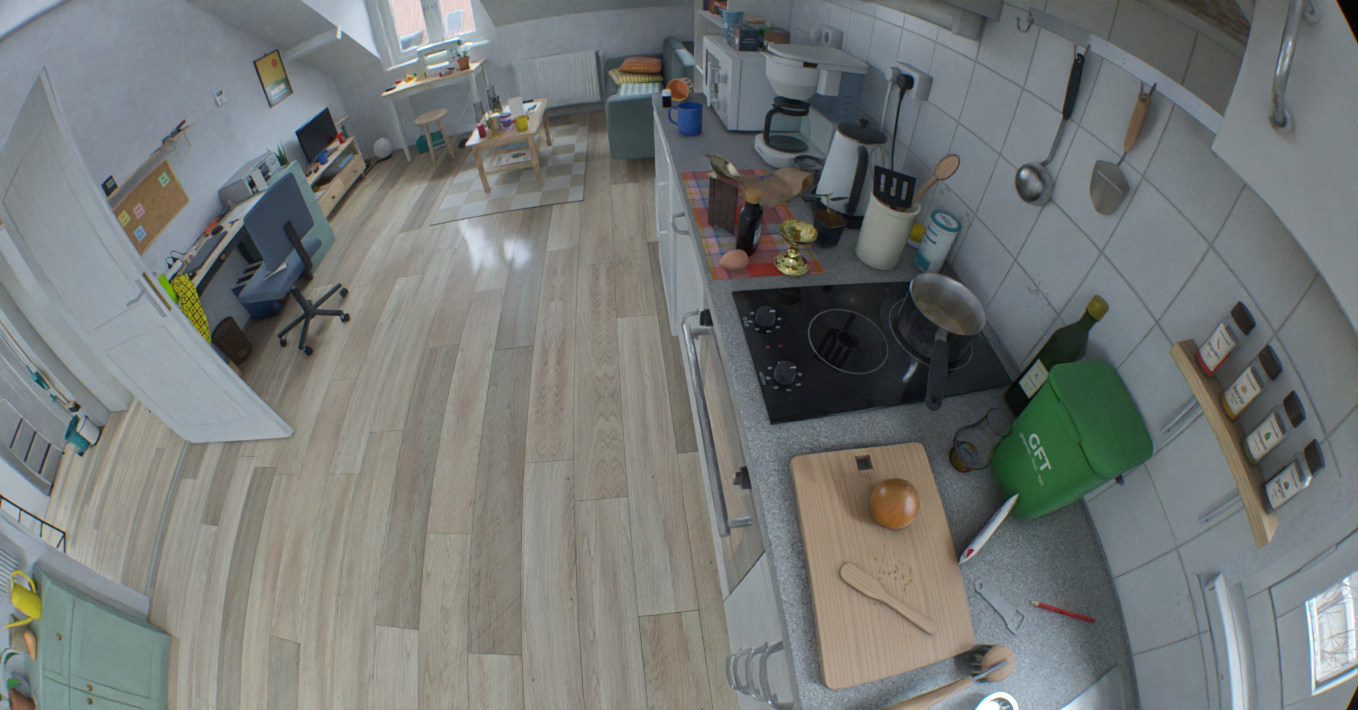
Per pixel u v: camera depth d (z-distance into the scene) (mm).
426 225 2660
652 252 2330
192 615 992
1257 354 171
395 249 2512
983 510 522
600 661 1144
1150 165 303
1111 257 422
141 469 1415
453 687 1058
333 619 1146
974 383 659
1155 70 227
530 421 1693
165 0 720
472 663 1117
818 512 533
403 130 3586
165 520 1251
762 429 631
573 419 1696
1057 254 540
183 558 1153
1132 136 309
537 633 1195
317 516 1399
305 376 1866
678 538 1396
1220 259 218
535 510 1463
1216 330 223
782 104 1020
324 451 1592
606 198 2707
